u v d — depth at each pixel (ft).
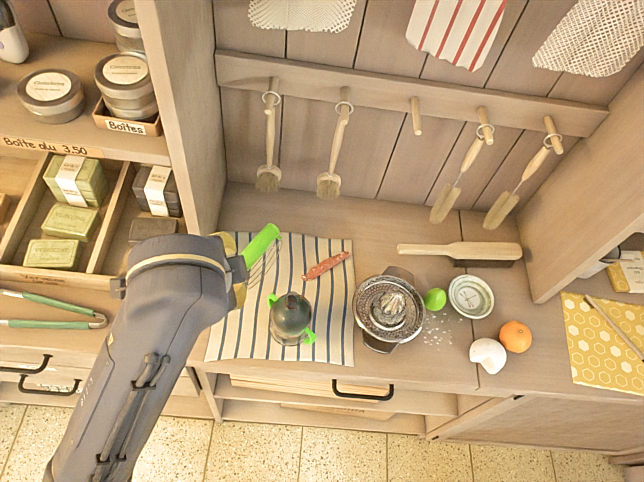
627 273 3.459
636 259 3.542
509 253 3.212
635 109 2.460
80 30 2.434
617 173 2.540
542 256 3.192
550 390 2.928
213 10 2.305
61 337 2.686
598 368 3.053
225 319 2.875
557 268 2.998
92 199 3.053
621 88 2.590
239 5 2.275
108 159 3.219
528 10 2.227
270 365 2.768
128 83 2.015
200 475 4.900
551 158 3.073
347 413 4.996
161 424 5.107
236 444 5.105
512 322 2.986
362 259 3.247
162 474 4.857
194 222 2.579
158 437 5.035
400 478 5.153
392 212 3.501
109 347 1.410
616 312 3.301
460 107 2.668
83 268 2.886
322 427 5.323
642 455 5.077
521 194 3.405
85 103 2.223
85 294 2.840
